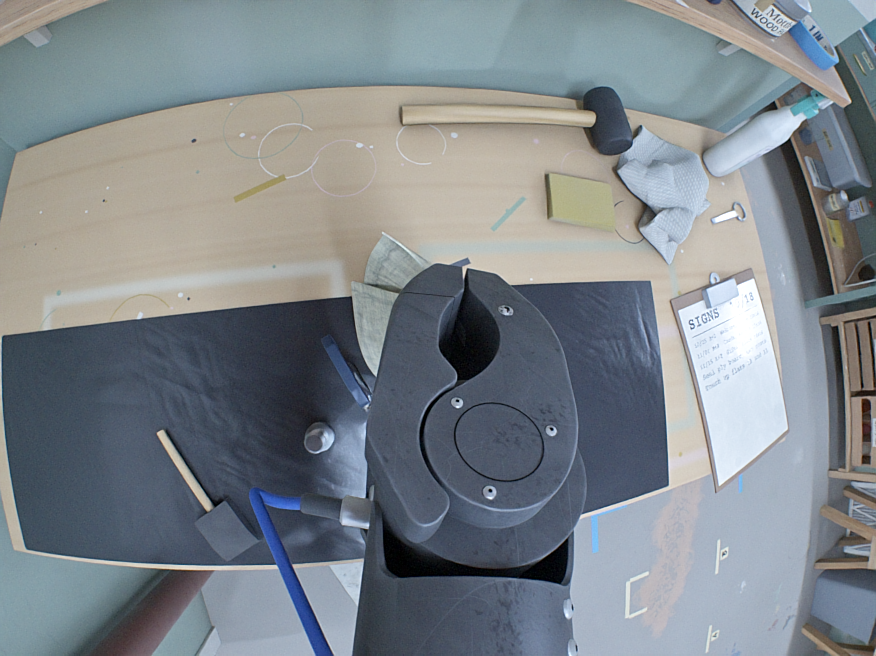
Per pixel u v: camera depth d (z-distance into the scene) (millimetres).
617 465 496
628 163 525
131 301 404
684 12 248
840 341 1518
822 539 1520
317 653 82
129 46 334
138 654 452
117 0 260
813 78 293
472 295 166
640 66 513
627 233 543
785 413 574
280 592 1035
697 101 591
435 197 492
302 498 134
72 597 437
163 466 389
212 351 418
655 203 519
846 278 1461
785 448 1489
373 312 274
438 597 86
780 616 1406
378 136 488
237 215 442
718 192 601
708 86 542
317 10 377
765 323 583
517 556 99
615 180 552
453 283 170
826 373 1624
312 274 452
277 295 441
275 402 426
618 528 1268
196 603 921
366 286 272
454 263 486
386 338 132
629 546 1269
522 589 89
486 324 158
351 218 468
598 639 1203
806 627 1423
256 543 400
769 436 559
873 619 1000
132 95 420
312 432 375
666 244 555
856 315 1408
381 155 486
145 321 404
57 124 403
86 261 394
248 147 454
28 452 344
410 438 106
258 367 427
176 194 429
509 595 87
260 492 133
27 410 351
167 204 425
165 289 415
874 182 1398
